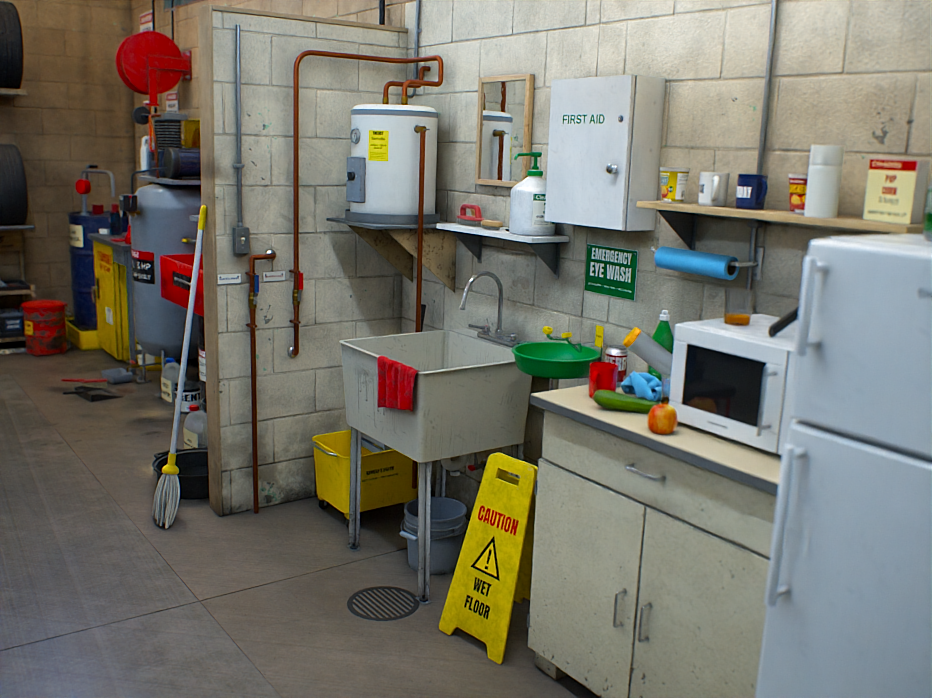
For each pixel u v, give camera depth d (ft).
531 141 11.211
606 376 8.553
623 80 9.197
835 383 5.691
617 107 9.302
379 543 12.275
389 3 13.532
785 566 6.127
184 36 20.730
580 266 10.717
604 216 9.611
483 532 9.840
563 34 10.559
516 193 10.668
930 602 5.303
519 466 9.625
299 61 12.153
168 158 18.000
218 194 12.030
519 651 9.712
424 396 10.081
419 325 12.380
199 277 15.636
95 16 23.365
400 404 10.190
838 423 5.700
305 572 11.347
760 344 7.070
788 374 6.887
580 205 9.892
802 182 7.702
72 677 8.878
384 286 13.816
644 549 7.852
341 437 13.461
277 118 12.303
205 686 8.844
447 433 10.403
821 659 5.957
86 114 23.717
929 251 5.327
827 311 5.689
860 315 5.507
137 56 19.847
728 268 8.717
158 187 18.393
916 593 5.371
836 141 7.891
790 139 8.263
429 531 10.572
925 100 7.211
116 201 24.605
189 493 13.474
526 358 9.718
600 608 8.388
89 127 23.824
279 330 12.935
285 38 12.146
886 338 5.383
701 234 9.212
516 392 10.870
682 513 7.457
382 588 10.997
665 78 9.372
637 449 7.808
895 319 5.325
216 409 12.608
